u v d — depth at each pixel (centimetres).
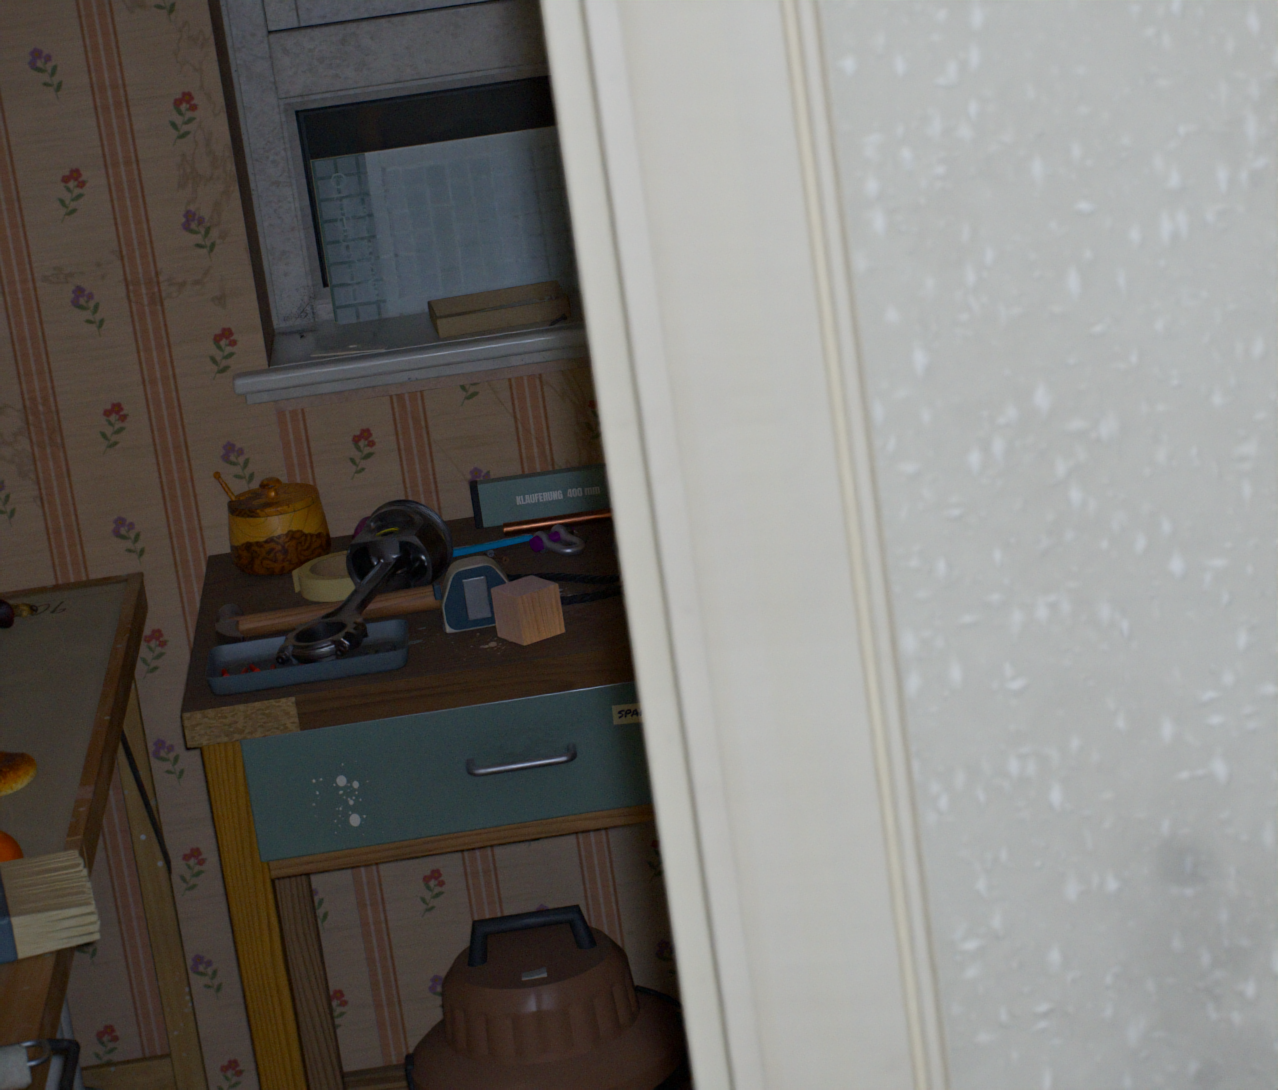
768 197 109.0
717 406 111.0
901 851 114.8
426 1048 380.6
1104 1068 119.0
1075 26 110.3
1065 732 115.9
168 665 400.3
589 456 398.7
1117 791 116.6
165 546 396.9
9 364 390.3
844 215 109.7
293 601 375.6
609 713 351.4
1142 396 113.4
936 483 113.5
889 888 114.9
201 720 345.0
